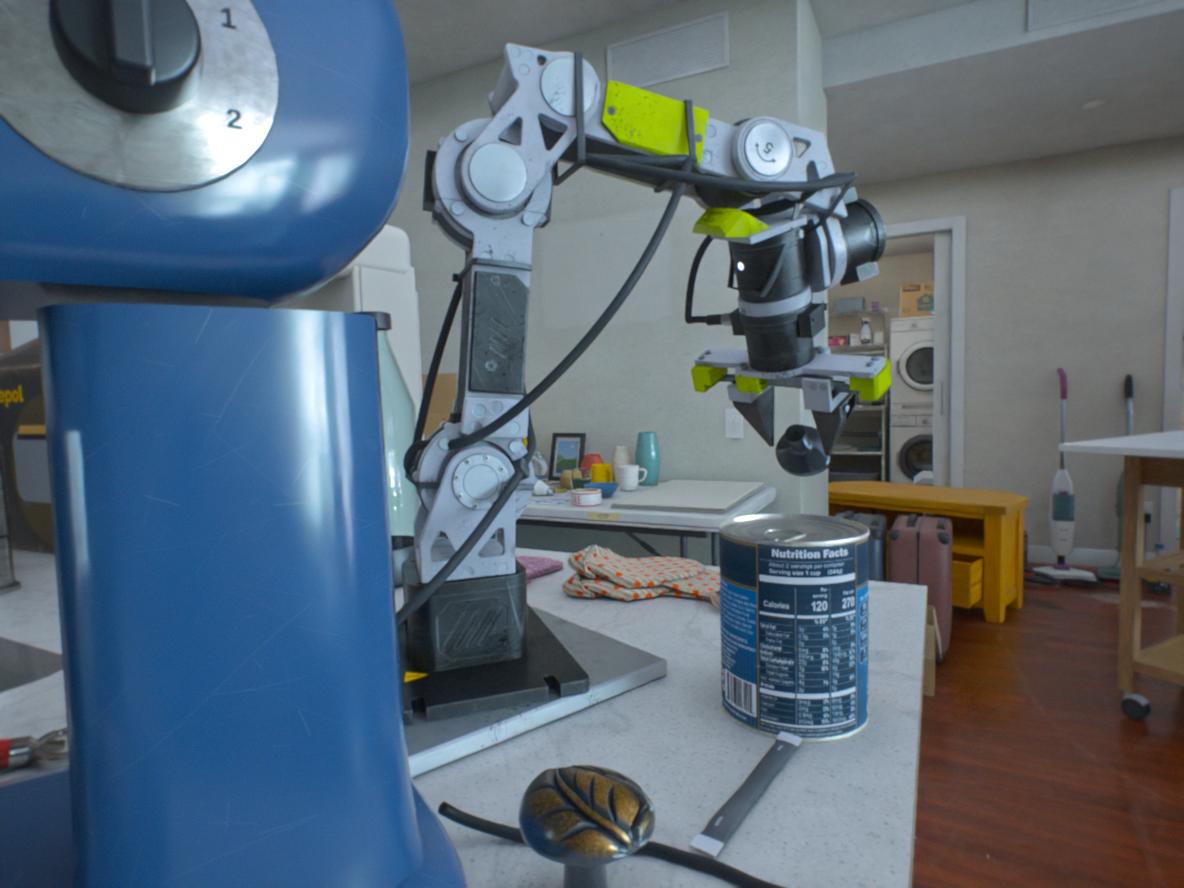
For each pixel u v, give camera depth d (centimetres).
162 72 16.3
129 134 17.2
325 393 21.0
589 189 283.6
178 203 18.1
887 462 683.4
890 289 684.4
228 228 18.9
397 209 331.6
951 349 420.2
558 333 295.8
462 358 47.4
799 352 54.3
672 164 46.6
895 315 684.2
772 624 37.7
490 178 42.9
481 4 257.2
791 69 243.5
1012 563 325.8
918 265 671.2
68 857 24.4
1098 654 273.0
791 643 37.4
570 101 44.1
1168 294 369.2
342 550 21.4
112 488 18.2
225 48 18.3
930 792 184.2
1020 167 396.6
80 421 18.1
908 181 423.7
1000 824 170.0
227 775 19.7
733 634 39.8
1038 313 398.1
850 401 57.4
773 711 38.1
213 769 19.5
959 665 266.5
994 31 262.9
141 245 17.9
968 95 304.4
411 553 71.3
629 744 38.0
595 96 44.7
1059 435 398.1
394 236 83.7
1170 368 371.3
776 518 45.4
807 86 260.2
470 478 43.6
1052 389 397.9
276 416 20.2
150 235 17.9
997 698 237.8
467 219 43.8
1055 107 320.5
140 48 15.1
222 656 19.6
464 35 278.9
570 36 282.1
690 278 58.0
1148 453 186.9
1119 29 250.4
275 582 20.3
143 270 18.3
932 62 273.3
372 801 22.1
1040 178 392.6
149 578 18.7
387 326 71.1
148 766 18.8
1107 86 299.1
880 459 701.2
